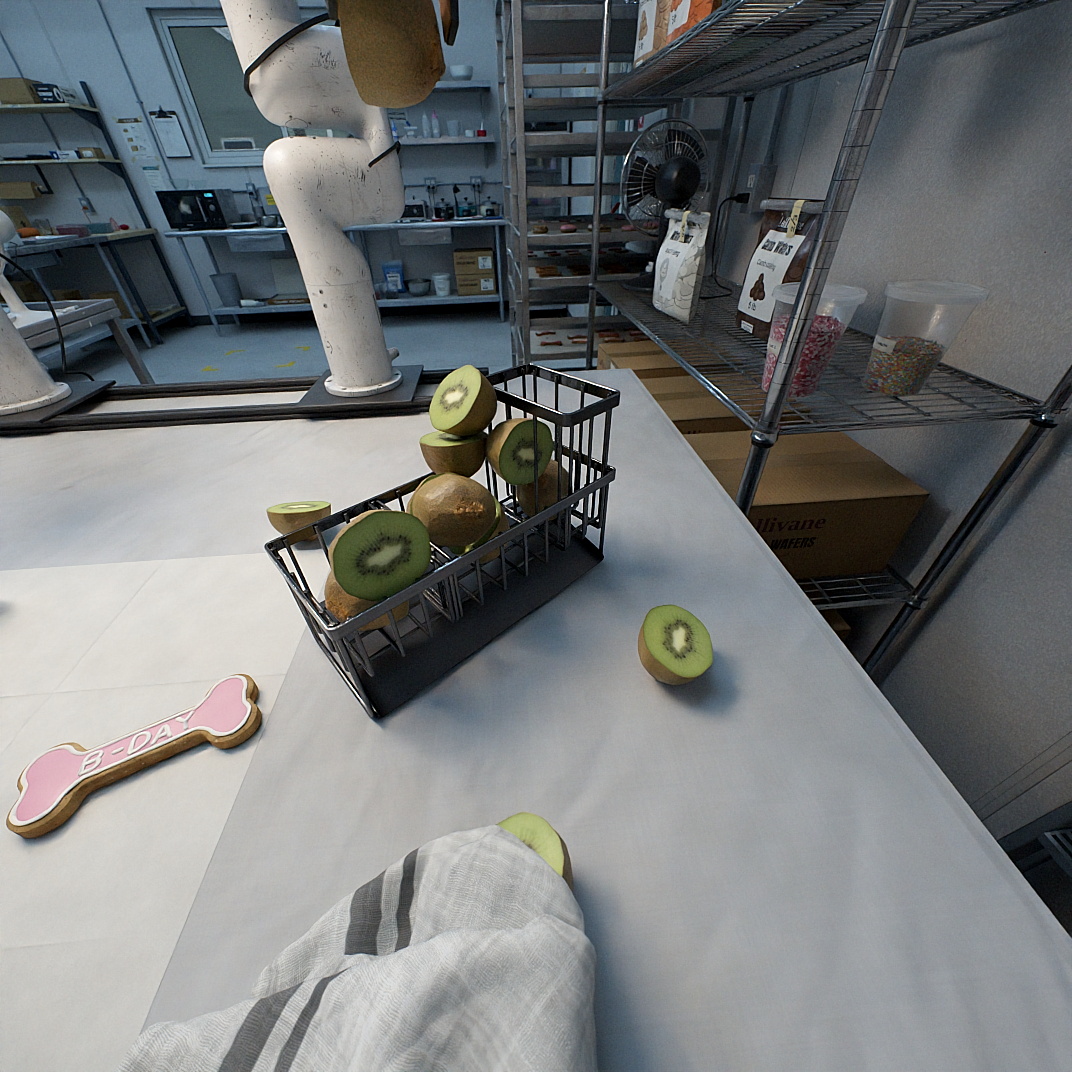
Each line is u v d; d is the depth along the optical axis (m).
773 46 0.832
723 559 0.437
